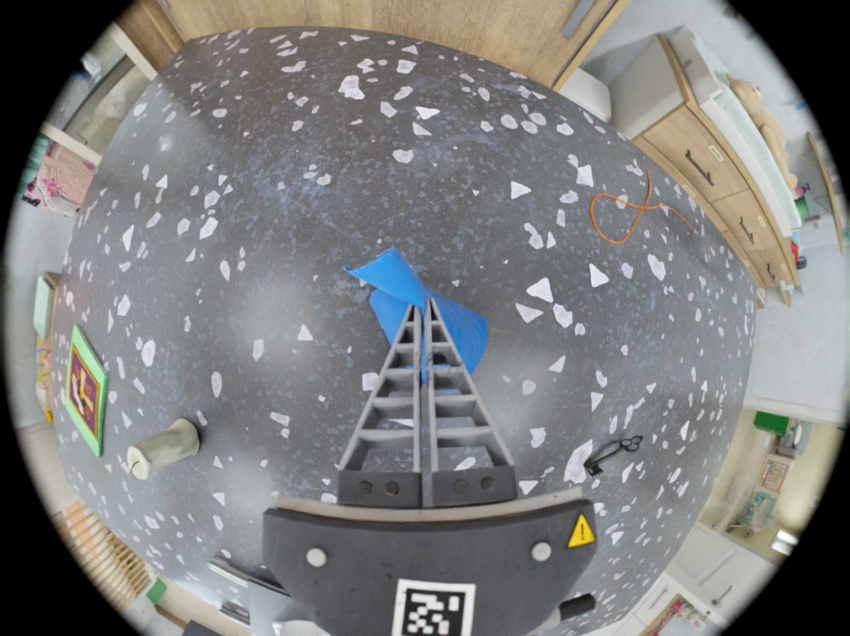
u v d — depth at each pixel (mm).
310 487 291
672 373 372
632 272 361
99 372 229
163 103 259
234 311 286
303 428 294
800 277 590
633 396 356
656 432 365
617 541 355
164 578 743
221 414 278
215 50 273
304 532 58
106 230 244
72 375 208
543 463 332
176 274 273
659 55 395
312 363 298
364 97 314
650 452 363
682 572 460
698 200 615
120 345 250
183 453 232
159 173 265
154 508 240
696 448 390
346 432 300
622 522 356
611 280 353
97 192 234
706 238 406
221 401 279
